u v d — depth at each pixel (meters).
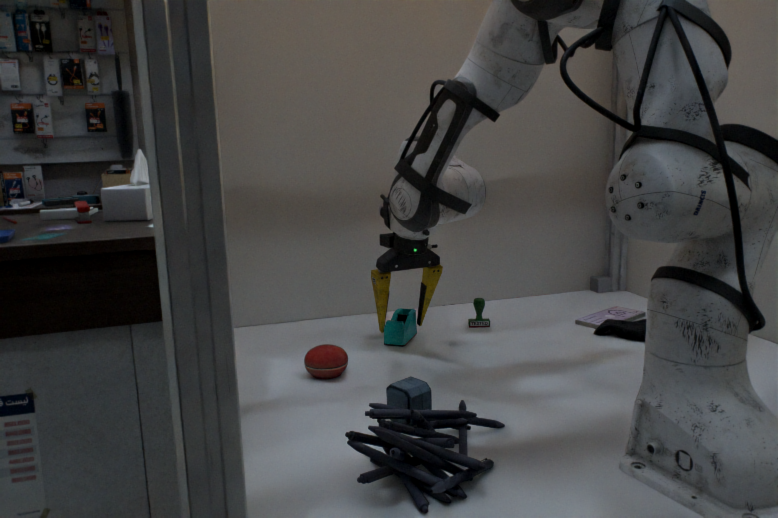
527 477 0.783
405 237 1.211
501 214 1.559
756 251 0.732
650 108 0.729
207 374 0.465
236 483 0.477
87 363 1.482
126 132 3.218
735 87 1.278
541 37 0.925
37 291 1.403
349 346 1.277
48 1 3.093
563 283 1.644
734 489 0.687
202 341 0.460
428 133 1.013
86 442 1.512
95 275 1.435
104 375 1.498
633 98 0.758
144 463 1.569
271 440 0.894
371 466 0.818
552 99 1.543
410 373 1.127
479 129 1.503
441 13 1.428
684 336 0.742
